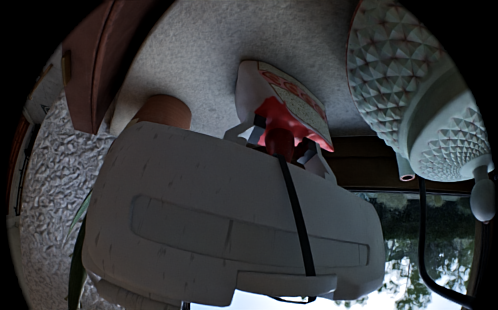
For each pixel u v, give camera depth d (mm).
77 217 103
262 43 79
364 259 81
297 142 128
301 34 63
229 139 80
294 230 65
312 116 113
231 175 63
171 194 51
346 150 180
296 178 76
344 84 100
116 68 82
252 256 57
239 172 65
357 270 70
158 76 111
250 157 70
